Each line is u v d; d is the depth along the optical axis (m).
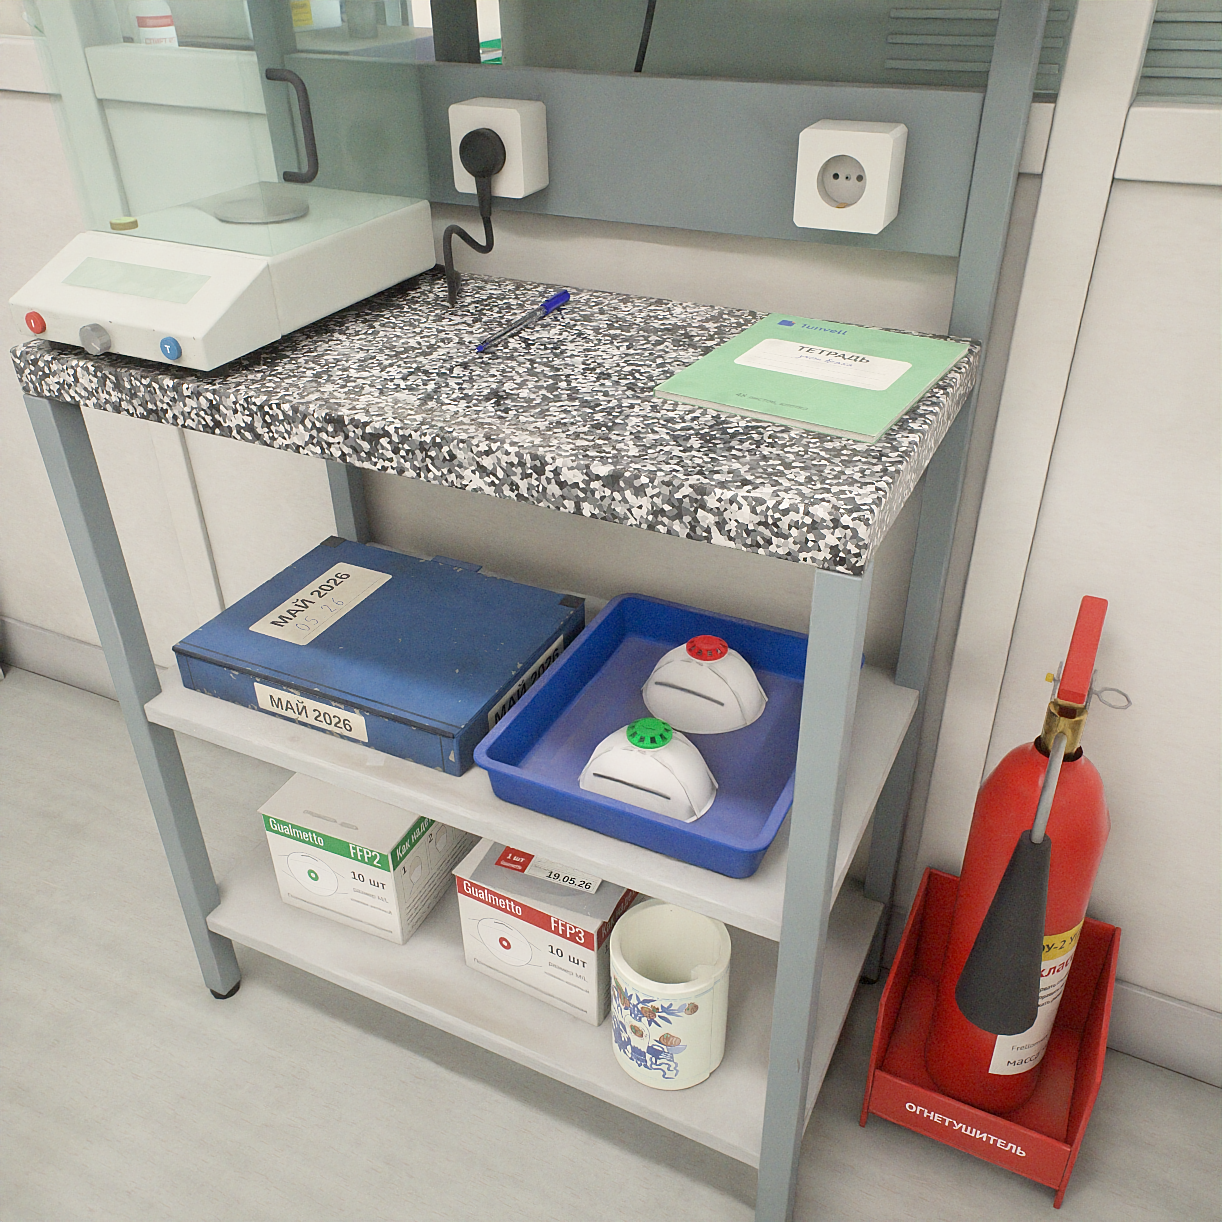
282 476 1.434
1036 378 0.953
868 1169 1.162
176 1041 1.303
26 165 1.364
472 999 1.177
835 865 0.920
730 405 0.796
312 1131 1.206
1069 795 0.967
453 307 1.013
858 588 0.686
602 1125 1.206
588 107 0.981
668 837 0.911
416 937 1.247
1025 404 0.968
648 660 1.162
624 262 1.079
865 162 0.859
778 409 0.789
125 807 1.638
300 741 1.064
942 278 0.957
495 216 1.116
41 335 0.907
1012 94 0.832
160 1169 1.174
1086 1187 1.146
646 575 1.253
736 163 0.948
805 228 0.949
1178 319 0.894
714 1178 1.156
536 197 1.044
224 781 1.682
